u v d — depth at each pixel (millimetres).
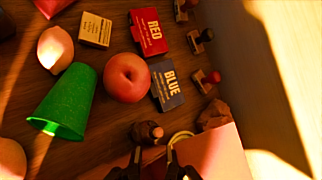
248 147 554
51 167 335
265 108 481
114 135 394
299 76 402
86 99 323
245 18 461
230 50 517
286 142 461
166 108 438
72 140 343
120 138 399
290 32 394
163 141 445
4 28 297
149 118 437
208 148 321
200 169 322
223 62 546
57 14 375
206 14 549
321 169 415
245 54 486
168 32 499
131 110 420
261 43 447
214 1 517
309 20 364
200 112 510
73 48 350
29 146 324
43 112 282
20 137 320
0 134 309
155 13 463
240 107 540
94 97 387
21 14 348
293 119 434
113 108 401
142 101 435
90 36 377
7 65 327
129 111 417
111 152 386
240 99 533
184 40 521
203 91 505
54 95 300
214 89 547
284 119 450
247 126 538
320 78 374
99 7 420
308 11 361
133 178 222
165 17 502
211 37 471
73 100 304
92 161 367
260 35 444
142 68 356
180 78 496
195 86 515
